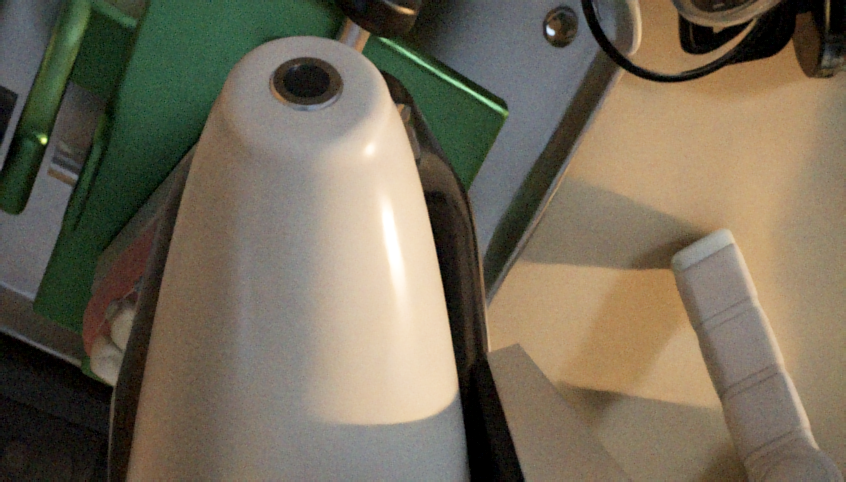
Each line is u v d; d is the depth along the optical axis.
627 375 0.404
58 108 0.283
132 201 0.300
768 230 0.380
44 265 0.365
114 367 0.283
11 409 0.366
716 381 0.354
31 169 0.274
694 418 0.414
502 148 0.357
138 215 0.298
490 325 0.390
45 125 0.273
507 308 0.388
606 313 0.391
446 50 0.341
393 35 0.268
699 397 0.410
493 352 0.130
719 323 0.359
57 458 0.376
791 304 0.394
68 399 0.371
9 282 0.368
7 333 0.363
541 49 0.342
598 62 0.344
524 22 0.338
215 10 0.278
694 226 0.377
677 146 0.364
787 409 0.339
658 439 0.418
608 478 0.108
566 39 0.339
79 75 0.331
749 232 0.380
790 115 0.361
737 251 0.364
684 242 0.380
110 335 0.277
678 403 0.411
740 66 0.352
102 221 0.302
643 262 0.383
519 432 0.117
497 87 0.347
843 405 0.416
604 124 0.358
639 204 0.372
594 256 0.380
